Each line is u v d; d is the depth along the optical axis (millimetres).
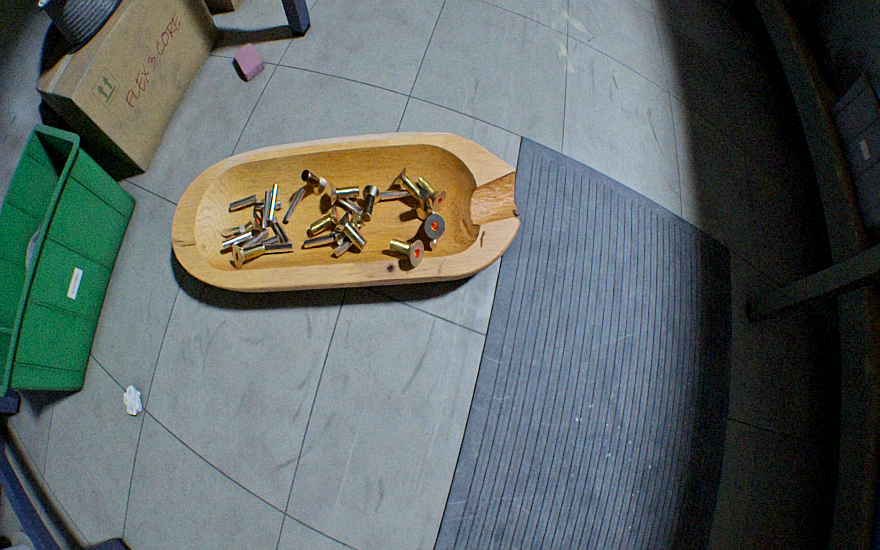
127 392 419
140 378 448
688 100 646
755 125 656
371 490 426
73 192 366
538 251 520
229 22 672
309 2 680
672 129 613
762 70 752
